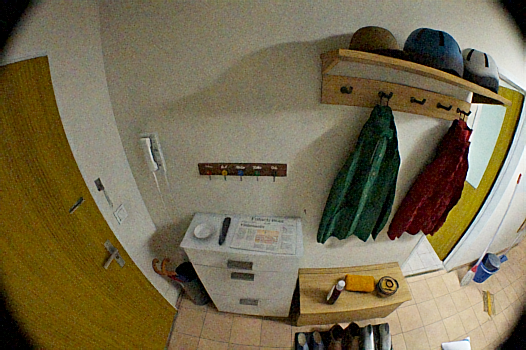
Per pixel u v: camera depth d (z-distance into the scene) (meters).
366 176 0.778
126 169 0.954
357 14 0.538
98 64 0.637
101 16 0.535
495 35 0.384
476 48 0.469
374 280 1.096
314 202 1.010
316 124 0.793
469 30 0.435
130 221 0.977
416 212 0.883
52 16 0.297
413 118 0.724
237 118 0.805
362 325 1.222
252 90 0.739
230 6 0.563
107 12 0.530
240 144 0.868
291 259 0.877
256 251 0.869
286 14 0.572
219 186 0.999
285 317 1.374
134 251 0.983
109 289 0.701
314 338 1.177
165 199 1.085
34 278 0.314
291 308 1.446
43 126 0.405
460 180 0.730
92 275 0.614
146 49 0.649
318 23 0.579
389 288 1.026
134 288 0.900
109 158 0.814
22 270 0.272
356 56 0.425
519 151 0.688
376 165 0.747
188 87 0.742
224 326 1.299
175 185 1.021
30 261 0.317
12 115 0.263
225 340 1.192
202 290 1.363
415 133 0.759
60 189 0.503
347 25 0.568
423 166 0.842
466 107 0.622
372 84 0.660
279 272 0.947
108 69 0.686
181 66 0.694
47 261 0.393
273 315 1.336
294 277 0.969
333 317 1.148
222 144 0.874
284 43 0.633
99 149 0.740
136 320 0.840
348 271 1.282
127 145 0.907
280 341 1.191
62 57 0.426
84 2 0.414
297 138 0.834
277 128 0.817
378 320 1.229
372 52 0.457
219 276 1.025
